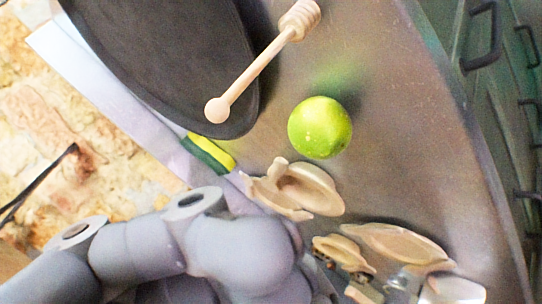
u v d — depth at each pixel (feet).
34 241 1.459
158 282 0.207
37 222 1.468
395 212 1.021
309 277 0.176
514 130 1.161
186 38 0.858
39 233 1.465
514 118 1.292
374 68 0.578
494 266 0.896
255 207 2.128
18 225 1.422
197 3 0.698
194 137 1.521
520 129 1.379
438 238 0.984
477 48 0.909
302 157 1.099
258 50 0.743
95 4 0.997
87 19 1.151
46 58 1.429
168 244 0.166
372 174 0.910
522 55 1.890
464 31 0.837
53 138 1.562
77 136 1.657
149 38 0.987
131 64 1.285
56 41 1.463
